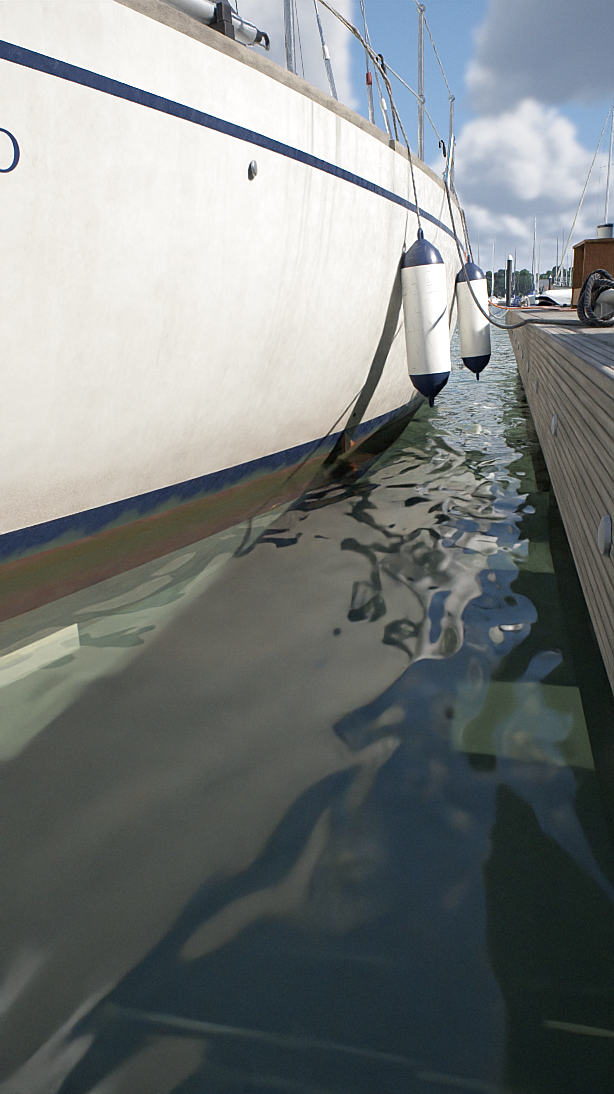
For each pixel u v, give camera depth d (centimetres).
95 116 133.8
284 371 215.3
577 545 63.2
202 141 156.2
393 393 314.1
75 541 181.7
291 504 295.3
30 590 182.1
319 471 291.1
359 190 218.6
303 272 202.2
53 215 132.9
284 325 203.6
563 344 85.6
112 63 134.1
